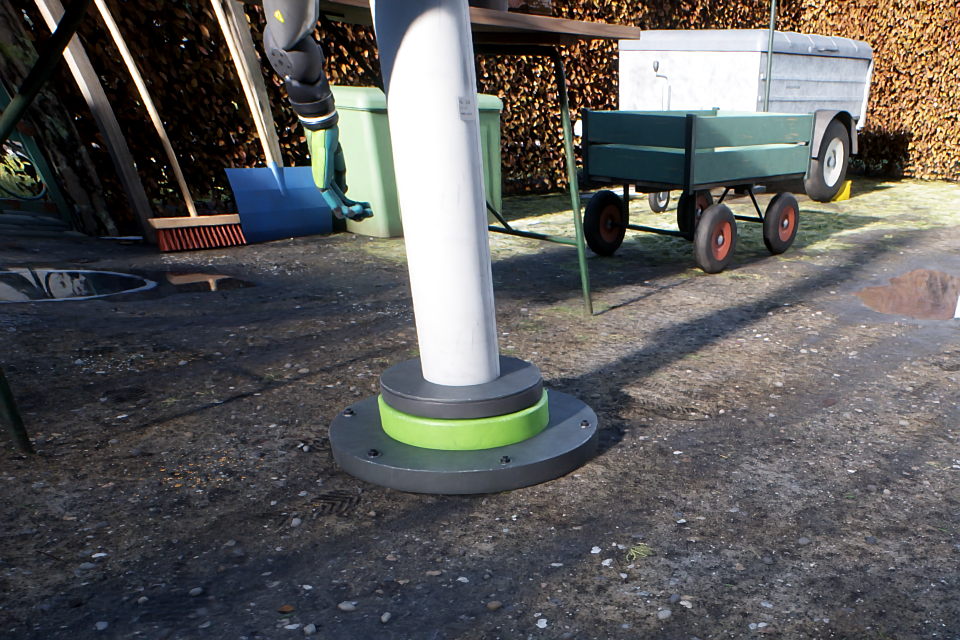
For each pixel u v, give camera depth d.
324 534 1.364
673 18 5.759
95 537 1.332
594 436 1.677
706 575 1.287
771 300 2.943
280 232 3.681
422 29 1.288
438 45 1.304
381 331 2.442
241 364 2.131
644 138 3.088
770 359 2.315
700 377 2.158
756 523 1.446
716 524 1.439
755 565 1.318
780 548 1.369
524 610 1.186
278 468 1.584
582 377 2.130
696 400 2.002
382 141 3.610
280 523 1.392
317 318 2.547
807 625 1.174
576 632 1.142
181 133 3.684
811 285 3.179
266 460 1.614
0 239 3.229
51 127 3.320
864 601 1.233
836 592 1.253
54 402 1.844
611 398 1.997
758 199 5.487
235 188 3.468
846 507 1.510
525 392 1.593
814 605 1.220
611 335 2.486
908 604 1.229
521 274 3.206
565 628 1.150
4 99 3.243
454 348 1.551
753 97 4.662
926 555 1.361
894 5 6.409
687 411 1.933
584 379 2.116
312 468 1.589
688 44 4.749
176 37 3.608
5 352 2.116
